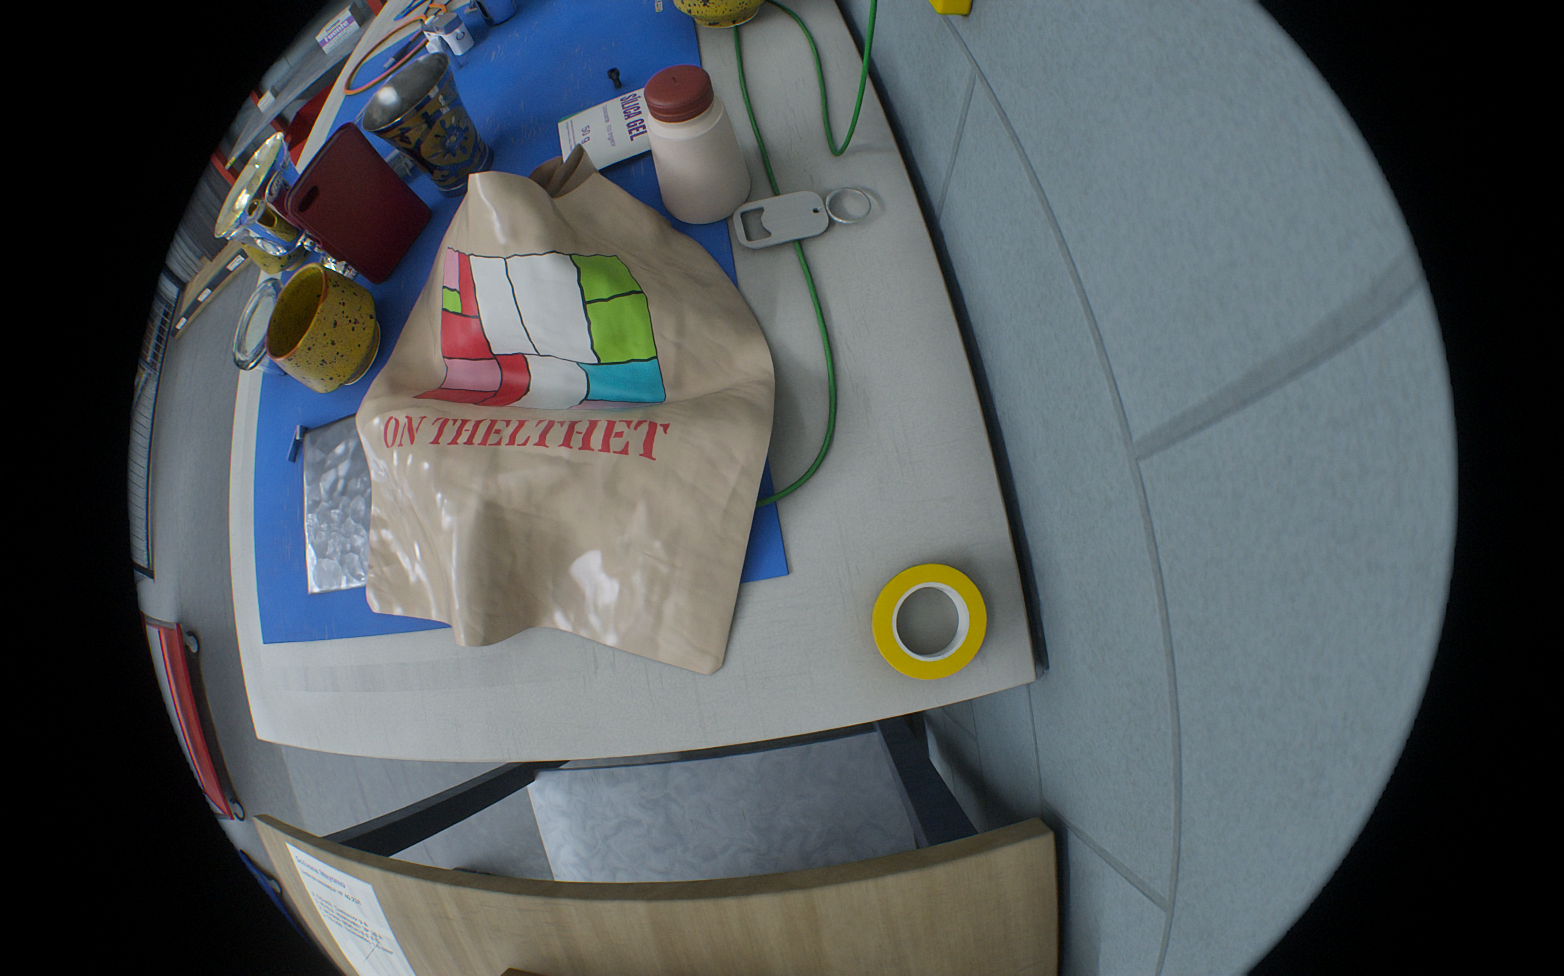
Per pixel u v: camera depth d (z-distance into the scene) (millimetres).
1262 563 134
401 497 340
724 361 363
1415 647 60
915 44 316
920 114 357
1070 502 277
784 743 1142
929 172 378
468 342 353
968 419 358
